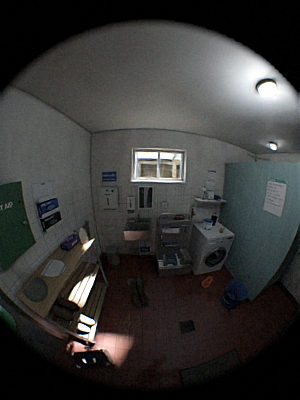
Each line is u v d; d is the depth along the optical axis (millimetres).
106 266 1858
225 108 644
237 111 604
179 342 551
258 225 989
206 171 1726
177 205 1883
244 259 1148
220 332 527
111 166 1662
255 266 894
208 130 1298
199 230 1674
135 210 1885
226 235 1439
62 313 422
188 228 1884
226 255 1553
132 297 1193
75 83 340
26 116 270
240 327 454
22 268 356
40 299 284
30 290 293
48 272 528
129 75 403
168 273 1618
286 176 514
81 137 1217
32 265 474
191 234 1991
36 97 242
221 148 1600
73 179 1208
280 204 638
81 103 635
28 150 440
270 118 388
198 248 1651
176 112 964
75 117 859
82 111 782
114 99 702
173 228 1869
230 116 748
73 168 1178
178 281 1562
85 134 1301
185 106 811
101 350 328
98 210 1863
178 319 890
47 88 233
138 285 1194
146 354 415
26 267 402
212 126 1135
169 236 1914
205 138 1555
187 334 645
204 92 519
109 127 1368
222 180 1774
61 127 758
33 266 482
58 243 894
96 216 1894
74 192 1255
